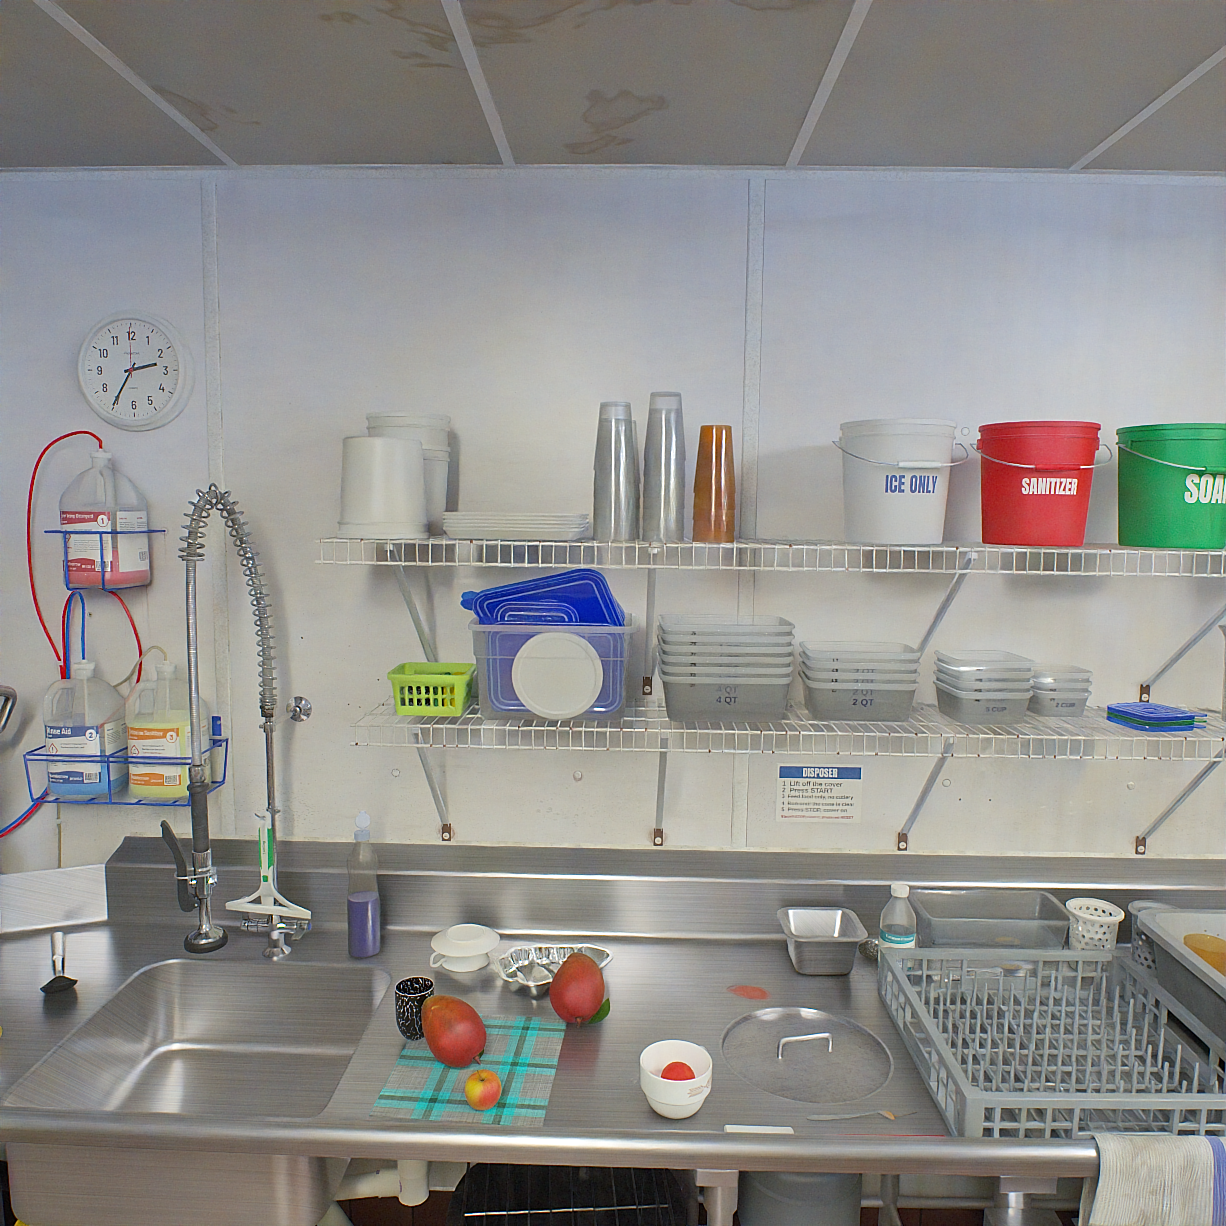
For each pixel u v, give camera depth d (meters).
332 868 2.156
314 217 2.054
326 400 2.098
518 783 2.185
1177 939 1.772
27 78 1.609
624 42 1.478
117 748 2.090
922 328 2.046
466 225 2.048
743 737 2.156
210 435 2.112
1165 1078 1.523
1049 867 2.143
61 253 2.077
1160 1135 1.365
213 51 1.515
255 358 2.092
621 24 1.423
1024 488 1.765
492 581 2.134
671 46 1.489
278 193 2.050
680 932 2.145
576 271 2.052
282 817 2.210
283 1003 2.019
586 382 2.078
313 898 2.161
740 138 1.856
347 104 1.717
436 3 1.367
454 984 1.928
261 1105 1.857
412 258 2.059
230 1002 2.023
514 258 2.053
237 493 2.127
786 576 2.114
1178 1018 1.817
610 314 2.061
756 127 1.802
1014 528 1.787
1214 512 1.750
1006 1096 1.411
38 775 2.215
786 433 2.079
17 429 2.124
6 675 2.190
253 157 1.981
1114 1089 1.588
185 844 2.202
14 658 2.185
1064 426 1.727
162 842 2.205
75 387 2.110
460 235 2.050
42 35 1.460
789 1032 1.774
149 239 2.069
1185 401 2.047
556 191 2.034
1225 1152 1.331
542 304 2.062
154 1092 1.887
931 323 2.044
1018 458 1.764
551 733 2.169
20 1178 1.489
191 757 2.016
